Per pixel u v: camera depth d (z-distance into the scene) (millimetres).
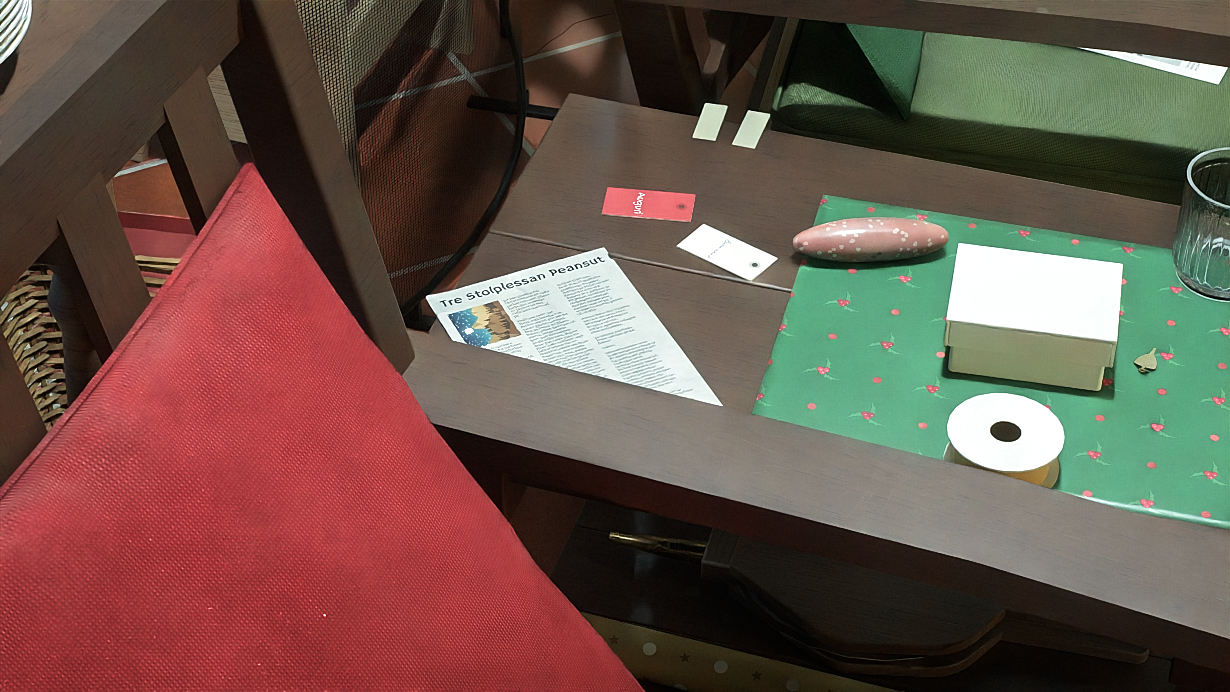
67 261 1313
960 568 1465
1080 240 1891
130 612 1242
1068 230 1901
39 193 1272
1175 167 2104
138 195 2727
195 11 1384
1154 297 1838
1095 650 2012
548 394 1581
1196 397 1752
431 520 1423
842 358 1782
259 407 1353
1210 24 1912
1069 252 1880
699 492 1509
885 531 1478
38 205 1274
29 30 1562
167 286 1369
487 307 1824
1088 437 1718
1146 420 1732
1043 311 1741
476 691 1411
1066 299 1752
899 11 1950
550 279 1850
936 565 1471
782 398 1748
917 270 1861
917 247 1855
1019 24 1934
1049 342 1729
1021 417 1689
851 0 1953
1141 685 1994
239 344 1366
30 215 1269
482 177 2609
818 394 1752
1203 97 2162
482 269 1859
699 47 2159
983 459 1656
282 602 1310
